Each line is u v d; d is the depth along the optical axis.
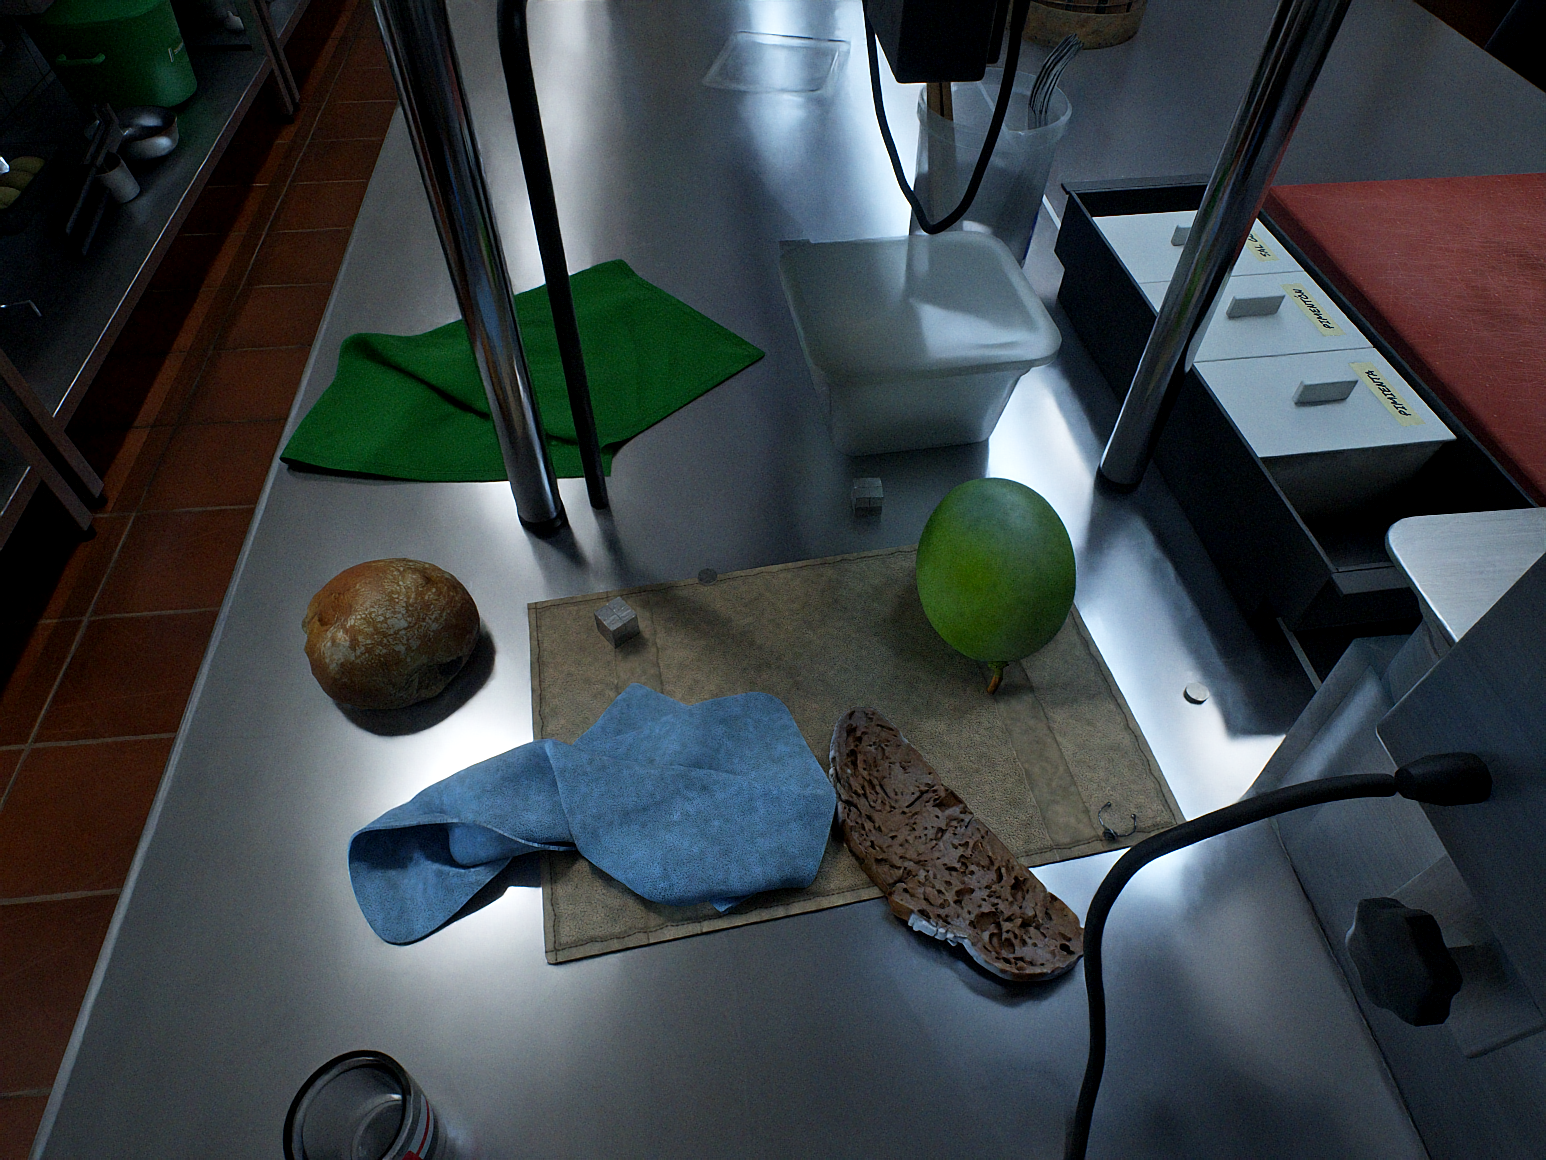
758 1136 0.428
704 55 1.197
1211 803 0.537
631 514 0.678
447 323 0.823
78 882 1.340
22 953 1.277
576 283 0.845
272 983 0.468
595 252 0.899
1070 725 0.566
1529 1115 0.365
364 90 3.006
